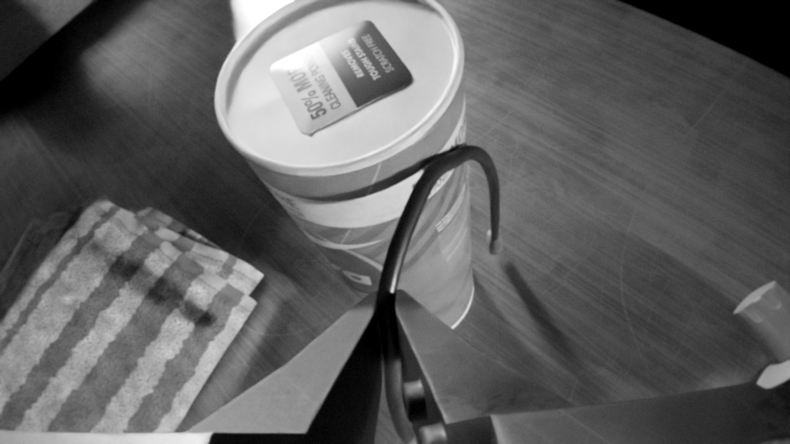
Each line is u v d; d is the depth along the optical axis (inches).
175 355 9.59
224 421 2.25
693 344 9.11
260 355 10.73
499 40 13.72
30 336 9.33
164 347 9.57
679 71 12.11
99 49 17.60
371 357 3.54
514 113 12.44
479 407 2.19
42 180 14.85
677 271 9.82
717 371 8.79
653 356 9.17
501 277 10.51
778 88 11.32
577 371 9.34
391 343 4.01
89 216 10.46
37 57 18.49
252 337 10.96
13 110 17.11
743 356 8.80
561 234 10.70
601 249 10.37
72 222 11.19
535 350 9.68
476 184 11.69
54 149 15.42
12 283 11.21
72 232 10.24
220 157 13.66
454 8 14.69
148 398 9.32
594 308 9.83
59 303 9.61
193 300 9.89
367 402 3.35
